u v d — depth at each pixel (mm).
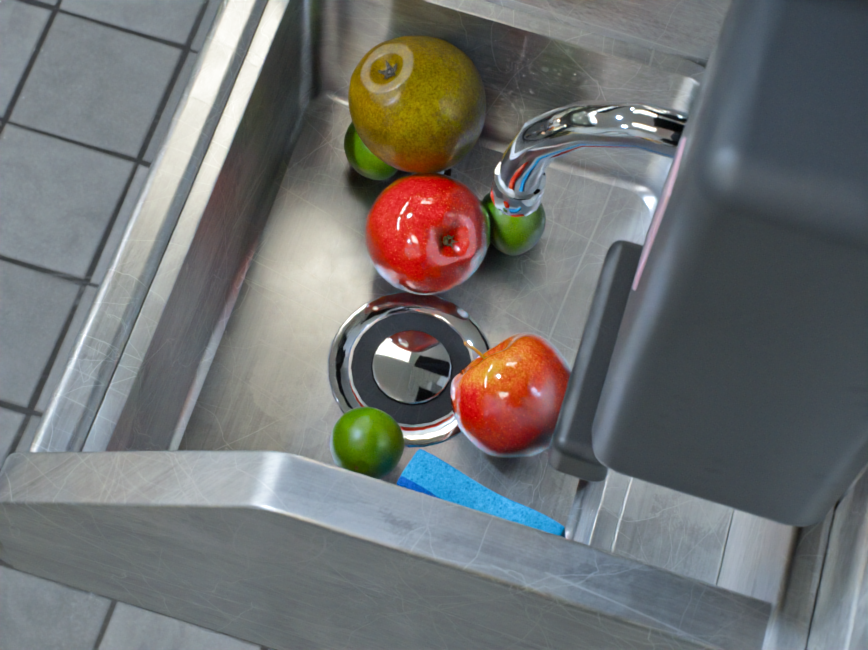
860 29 513
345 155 1205
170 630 1804
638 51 1099
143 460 824
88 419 973
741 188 494
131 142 2035
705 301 548
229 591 890
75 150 2025
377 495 767
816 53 508
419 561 762
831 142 497
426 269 1109
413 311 1160
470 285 1170
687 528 972
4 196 1995
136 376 989
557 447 707
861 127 499
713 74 533
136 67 2076
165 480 807
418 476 1041
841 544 734
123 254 1014
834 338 545
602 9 1081
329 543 777
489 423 1063
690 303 552
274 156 1178
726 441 631
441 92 1089
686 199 513
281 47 1112
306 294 1160
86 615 1806
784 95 502
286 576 839
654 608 754
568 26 1103
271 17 1092
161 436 1086
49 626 1799
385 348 1144
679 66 1096
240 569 851
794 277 520
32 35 2085
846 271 509
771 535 817
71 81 2063
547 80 1139
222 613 931
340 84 1212
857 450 610
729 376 587
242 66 1076
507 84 1155
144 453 826
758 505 673
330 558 795
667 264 544
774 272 521
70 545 900
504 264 1178
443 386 1136
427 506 767
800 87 503
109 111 2050
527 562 759
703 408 614
